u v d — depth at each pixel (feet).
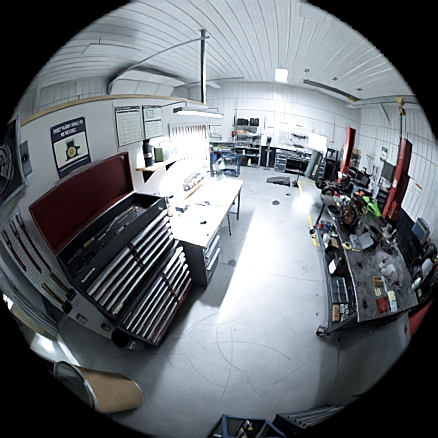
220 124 21.256
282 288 6.190
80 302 2.256
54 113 0.990
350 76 4.554
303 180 18.281
